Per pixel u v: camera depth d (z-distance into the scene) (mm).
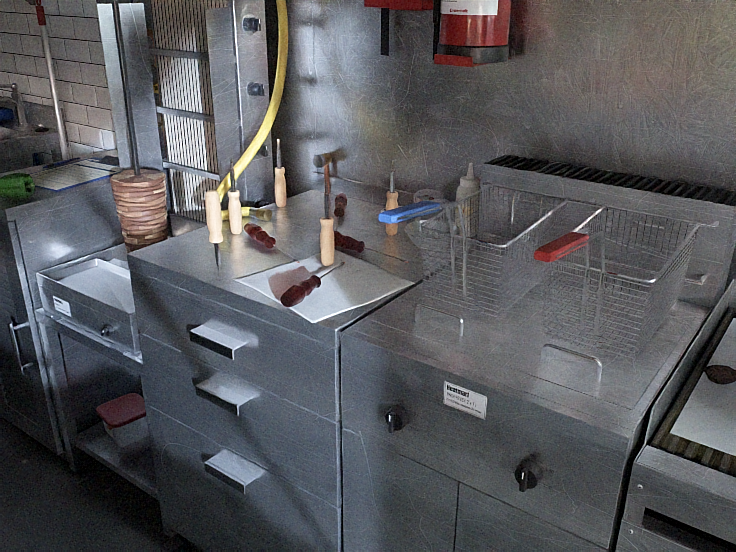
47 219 1914
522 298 1324
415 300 1313
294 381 1319
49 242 1936
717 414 1034
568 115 1491
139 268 1516
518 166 1469
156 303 1521
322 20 1798
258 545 1594
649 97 1381
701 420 1020
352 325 1221
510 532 1112
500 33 1404
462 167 1690
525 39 1494
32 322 1956
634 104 1403
